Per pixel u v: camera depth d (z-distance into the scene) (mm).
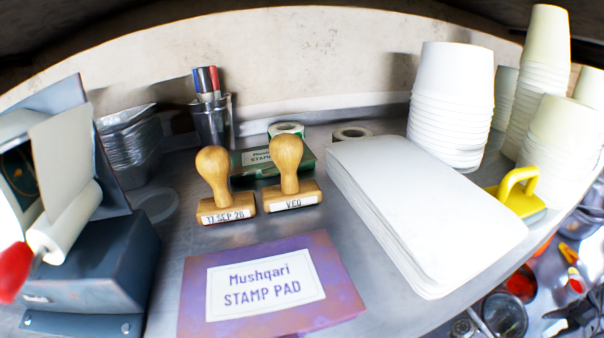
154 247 160
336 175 239
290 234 185
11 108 80
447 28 381
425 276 116
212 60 324
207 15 286
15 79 203
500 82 343
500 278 122
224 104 295
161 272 151
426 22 367
